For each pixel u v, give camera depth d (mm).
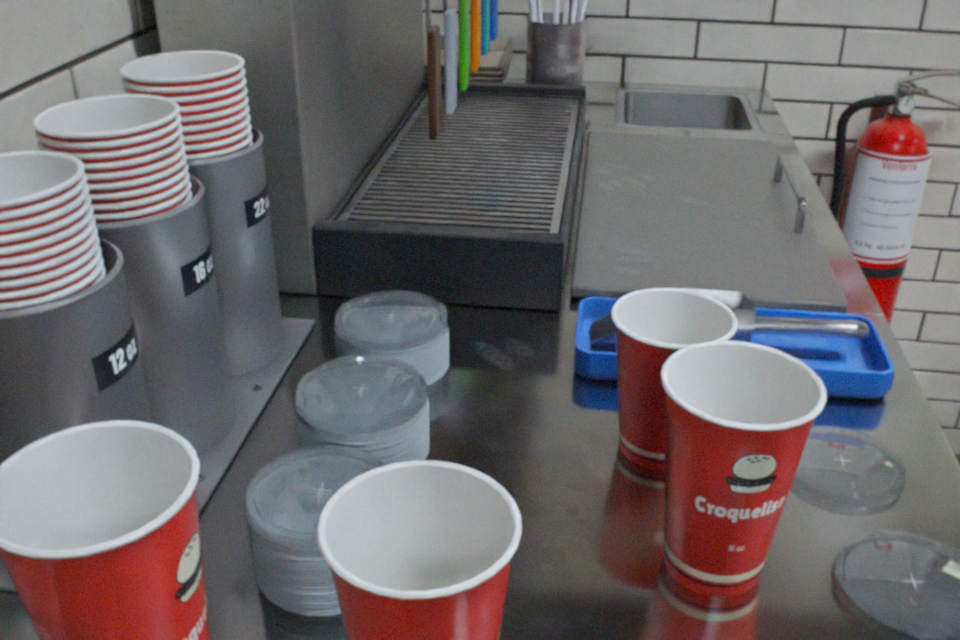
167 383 628
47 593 364
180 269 603
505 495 427
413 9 1238
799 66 1579
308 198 852
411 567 472
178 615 399
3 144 642
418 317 782
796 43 1562
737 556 533
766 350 545
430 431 702
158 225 580
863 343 808
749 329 751
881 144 1496
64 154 513
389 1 1101
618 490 641
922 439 693
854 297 900
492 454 677
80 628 374
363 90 1014
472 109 1254
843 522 611
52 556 348
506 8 1601
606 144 1270
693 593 556
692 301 667
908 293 1748
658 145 1268
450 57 904
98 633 377
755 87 1607
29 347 477
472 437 696
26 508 409
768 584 562
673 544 555
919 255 1709
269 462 667
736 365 556
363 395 665
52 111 594
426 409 659
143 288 592
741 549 530
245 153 691
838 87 1586
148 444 426
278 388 754
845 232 1589
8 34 637
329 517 419
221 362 668
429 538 465
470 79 1414
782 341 816
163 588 384
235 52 793
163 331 611
